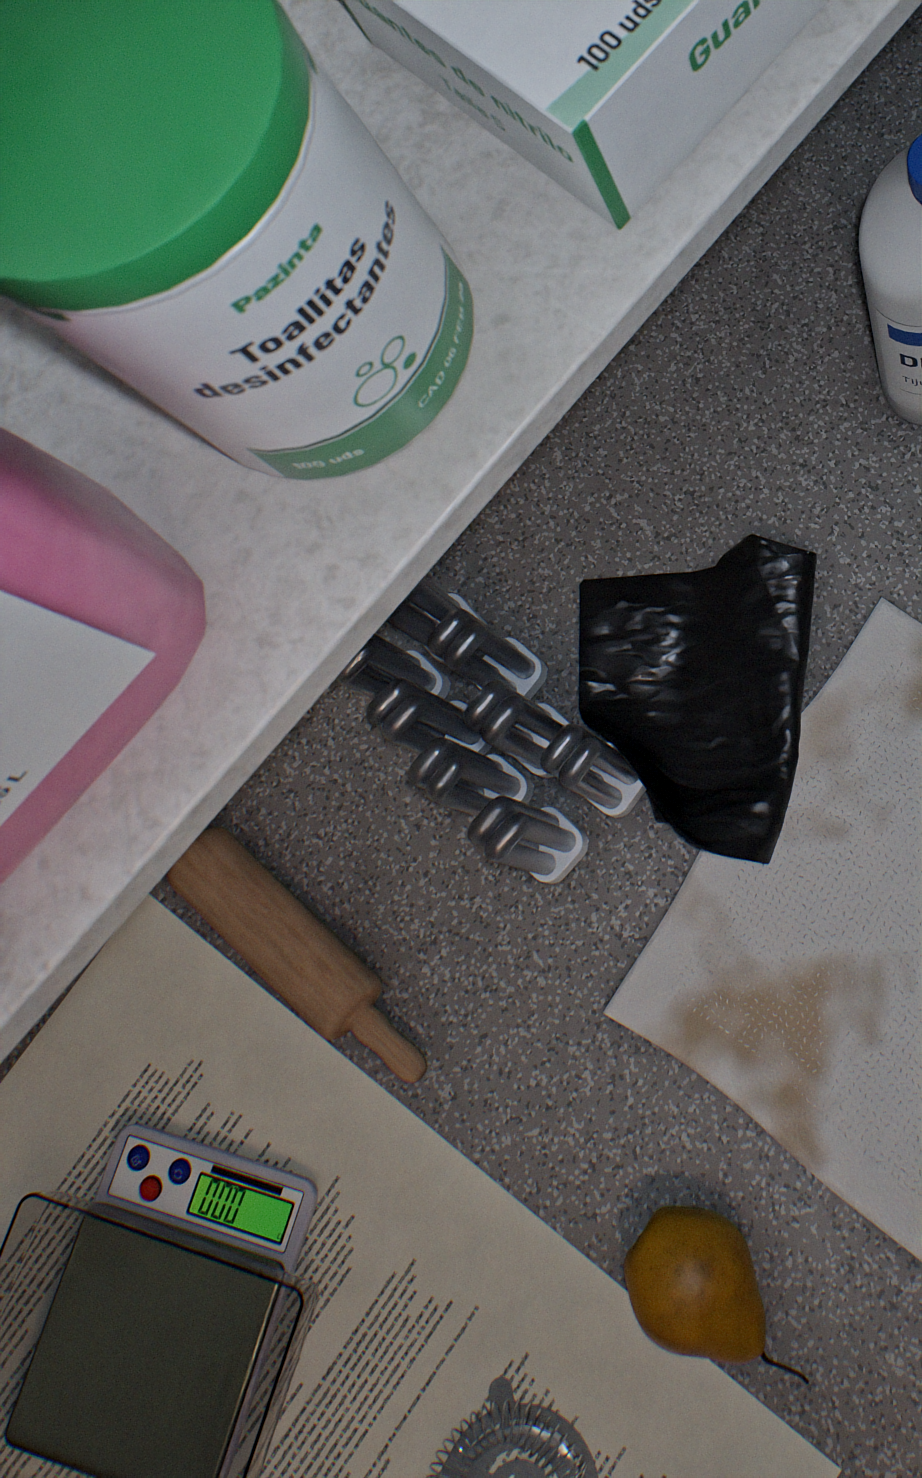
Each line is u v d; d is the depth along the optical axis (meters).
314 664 0.523
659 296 0.571
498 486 0.555
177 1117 0.942
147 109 0.400
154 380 0.453
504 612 1.029
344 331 0.467
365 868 0.982
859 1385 0.865
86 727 0.486
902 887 0.946
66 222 0.391
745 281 1.093
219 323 0.426
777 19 0.566
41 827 0.499
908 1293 0.877
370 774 1.001
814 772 0.973
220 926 0.943
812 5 0.581
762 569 1.001
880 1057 0.916
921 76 1.134
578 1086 0.929
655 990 0.938
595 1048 0.935
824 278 1.088
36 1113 0.950
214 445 0.553
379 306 0.478
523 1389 0.878
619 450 1.059
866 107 1.130
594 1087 0.928
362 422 0.511
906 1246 0.881
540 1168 0.916
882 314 0.887
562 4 0.518
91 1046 0.960
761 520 1.034
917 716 0.979
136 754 0.518
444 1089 0.935
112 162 0.396
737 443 1.053
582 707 0.991
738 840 0.932
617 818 0.978
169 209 0.390
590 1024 0.940
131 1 0.412
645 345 1.083
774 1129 0.907
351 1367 0.889
